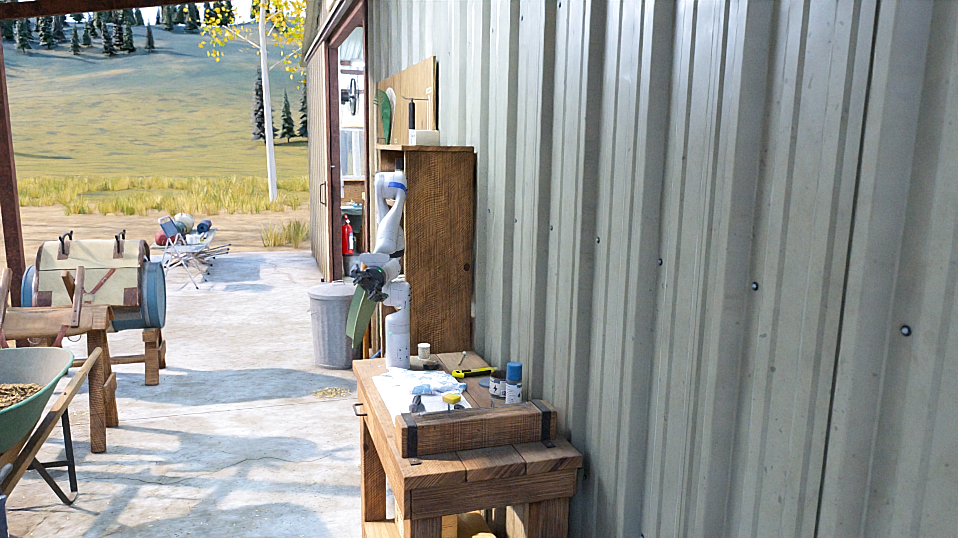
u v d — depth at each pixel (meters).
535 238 2.152
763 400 1.232
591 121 1.790
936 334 0.909
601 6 1.734
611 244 1.752
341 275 8.209
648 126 1.512
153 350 4.765
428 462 1.810
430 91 3.275
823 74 1.079
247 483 3.399
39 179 24.361
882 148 0.949
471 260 2.795
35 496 3.240
